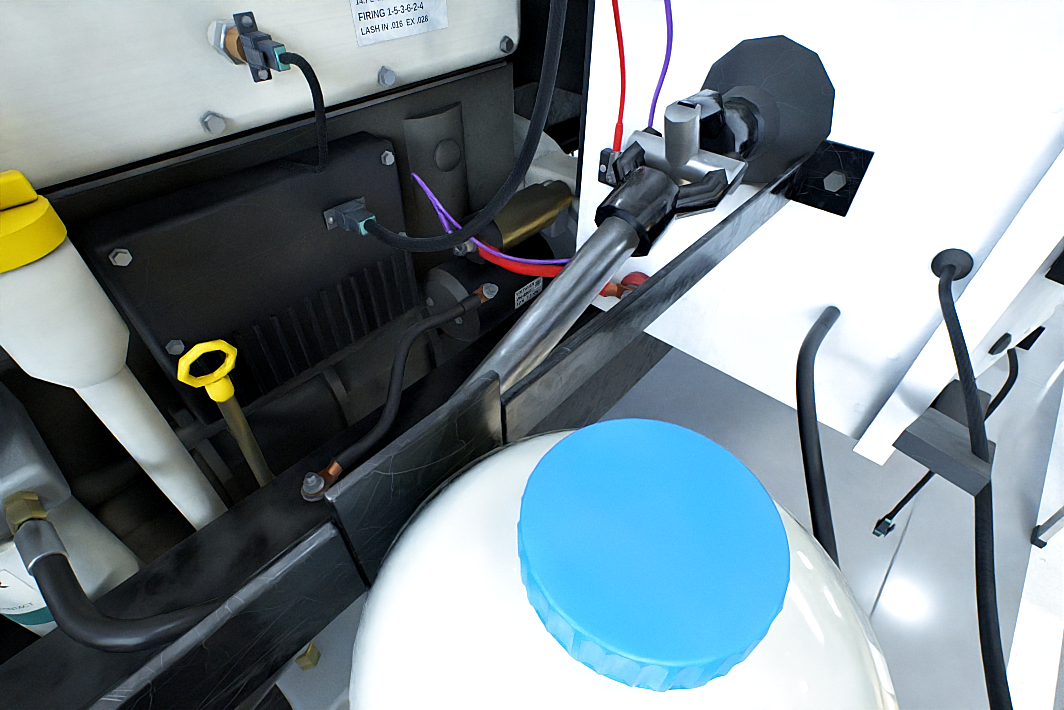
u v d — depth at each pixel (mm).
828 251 471
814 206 455
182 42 388
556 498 126
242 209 493
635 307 291
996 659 240
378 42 500
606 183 577
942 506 1758
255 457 521
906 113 385
